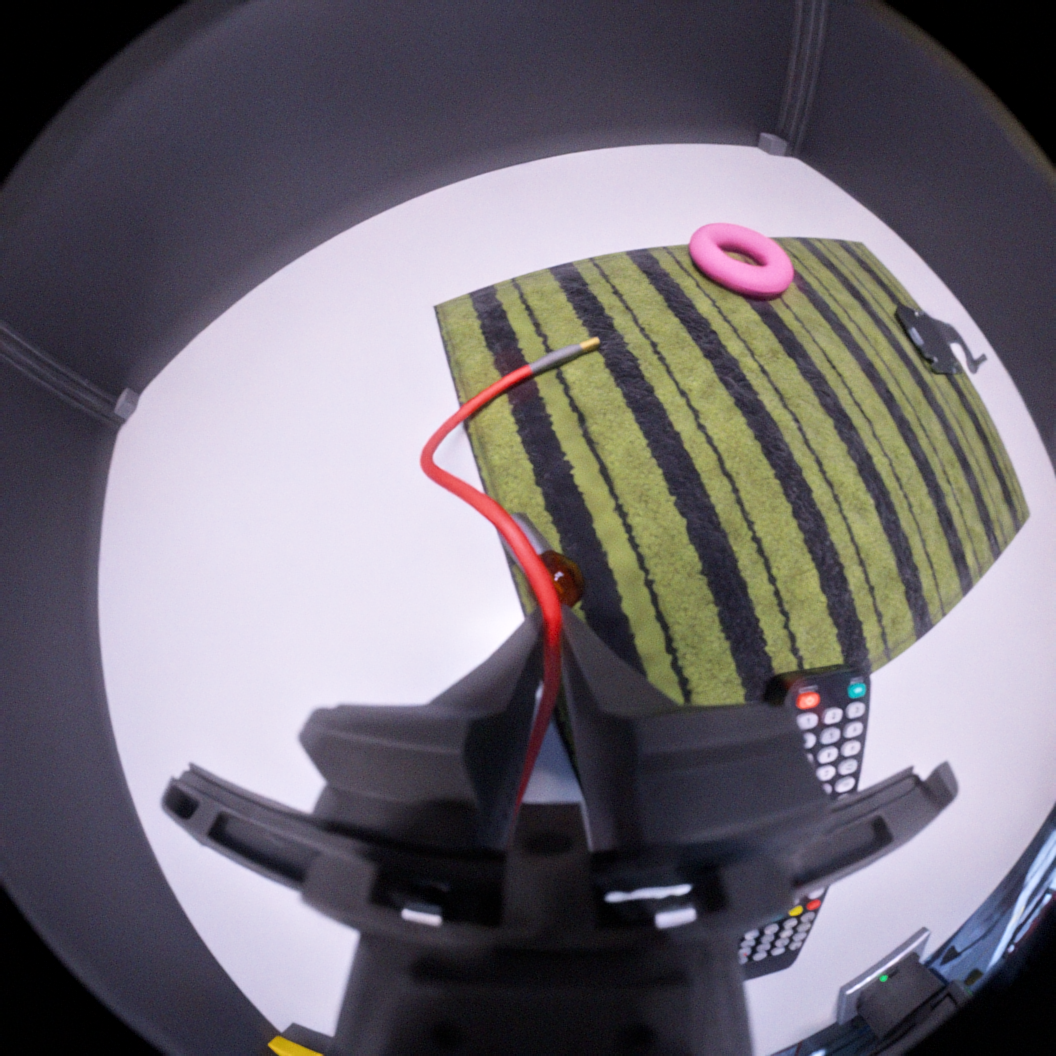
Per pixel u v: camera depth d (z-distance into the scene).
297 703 0.167
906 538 0.138
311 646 0.174
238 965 0.107
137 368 0.263
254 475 0.209
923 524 0.137
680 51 0.134
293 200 0.218
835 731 0.106
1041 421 0.113
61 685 0.138
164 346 0.269
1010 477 0.124
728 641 0.144
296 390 0.221
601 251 0.214
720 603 0.148
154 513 0.226
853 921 0.083
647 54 0.144
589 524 0.165
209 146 0.112
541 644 0.109
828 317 0.175
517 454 0.178
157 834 0.152
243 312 0.275
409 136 0.206
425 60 0.129
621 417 0.175
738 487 0.159
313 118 0.146
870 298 0.175
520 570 0.164
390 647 0.168
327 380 0.218
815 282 0.183
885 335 0.166
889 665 0.128
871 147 0.136
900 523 0.140
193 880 0.138
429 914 0.050
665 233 0.214
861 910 0.085
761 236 0.174
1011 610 0.109
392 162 0.228
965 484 0.134
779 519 0.152
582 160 0.261
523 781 0.138
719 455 0.163
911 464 0.145
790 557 0.147
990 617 0.115
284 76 0.089
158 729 0.176
